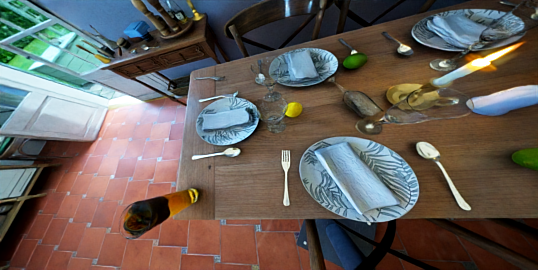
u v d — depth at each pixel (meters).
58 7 0.738
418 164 0.300
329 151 0.337
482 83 0.336
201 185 0.398
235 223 0.982
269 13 0.578
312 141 0.375
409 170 0.282
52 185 1.600
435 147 0.305
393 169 0.297
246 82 0.531
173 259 0.980
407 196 0.269
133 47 0.856
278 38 1.063
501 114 0.299
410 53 0.407
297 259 0.823
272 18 0.597
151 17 0.649
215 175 0.401
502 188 0.255
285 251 0.852
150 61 0.859
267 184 0.356
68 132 1.544
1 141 1.336
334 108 0.400
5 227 1.300
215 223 1.014
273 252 0.864
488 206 0.250
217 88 0.556
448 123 0.318
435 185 0.279
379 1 0.864
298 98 0.444
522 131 0.282
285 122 0.419
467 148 0.291
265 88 0.495
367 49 0.460
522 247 0.651
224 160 0.414
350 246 0.632
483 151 0.283
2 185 1.340
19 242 1.368
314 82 0.433
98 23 0.836
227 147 0.430
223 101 0.494
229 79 0.561
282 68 0.507
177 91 1.343
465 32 0.378
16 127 1.243
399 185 0.283
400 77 0.392
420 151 0.306
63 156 1.780
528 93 0.249
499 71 0.338
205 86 0.579
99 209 1.307
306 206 0.316
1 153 1.331
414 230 0.758
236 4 0.805
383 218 0.261
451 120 0.319
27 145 1.743
